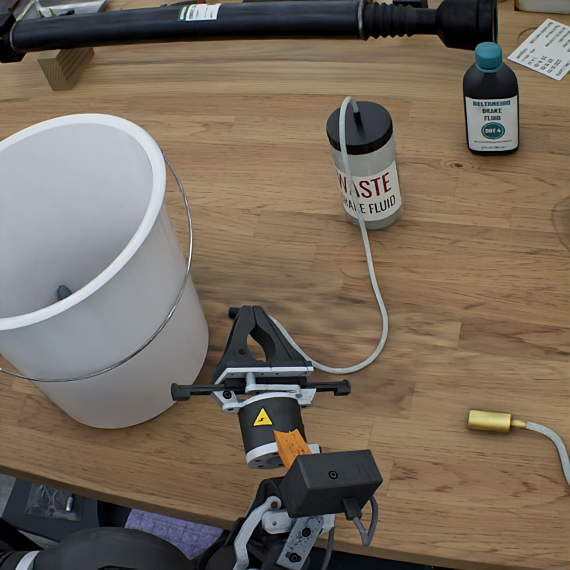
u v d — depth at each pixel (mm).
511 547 732
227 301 987
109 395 840
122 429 910
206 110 1213
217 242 1047
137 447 892
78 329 733
